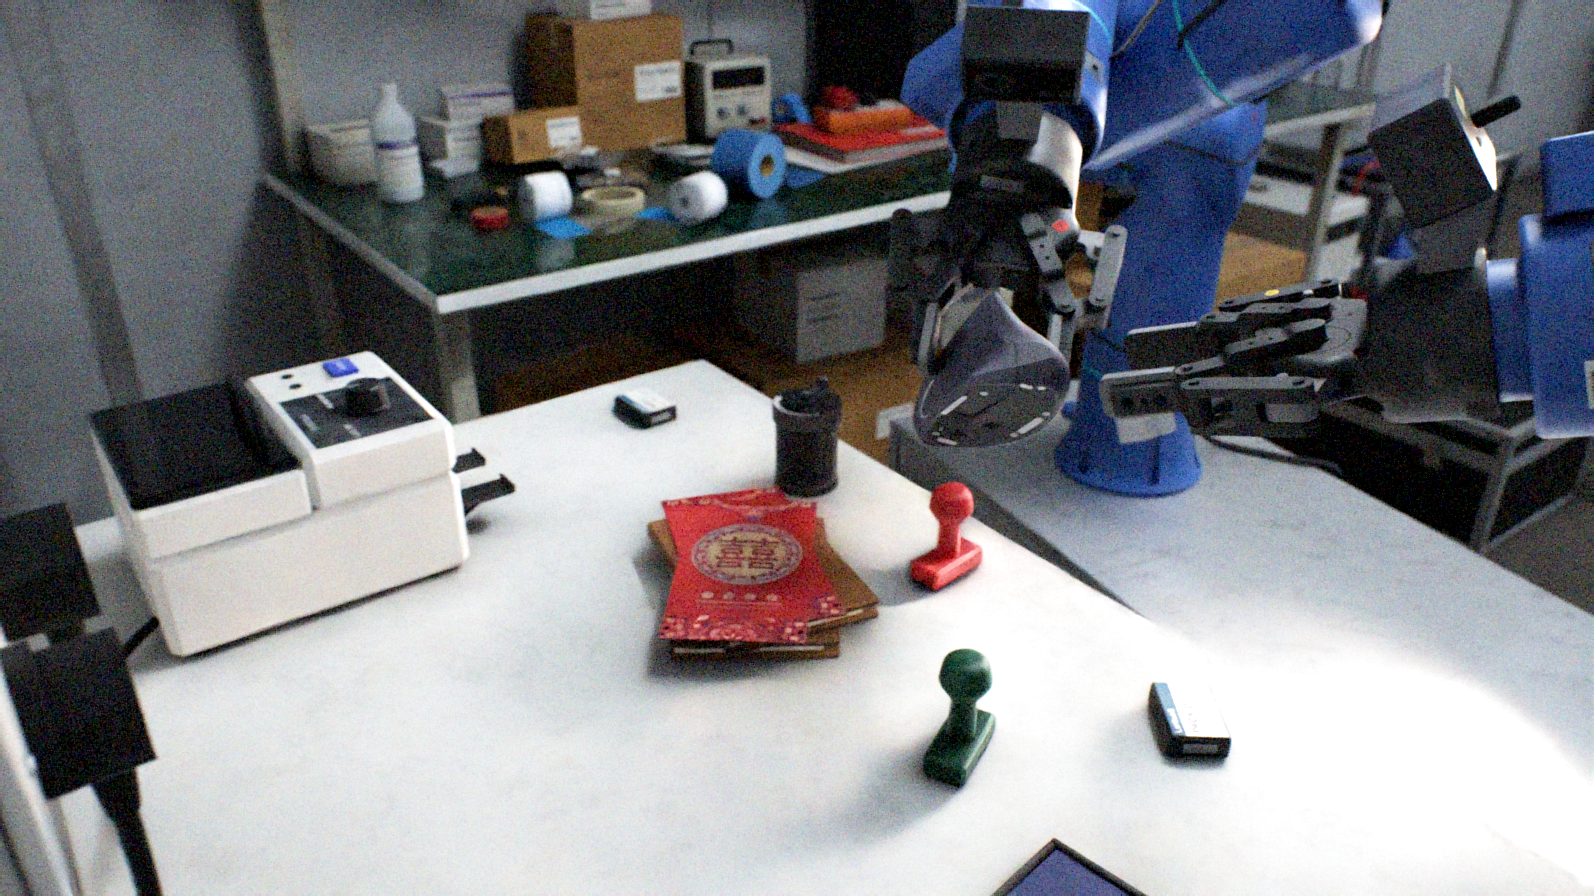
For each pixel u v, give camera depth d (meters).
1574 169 0.492
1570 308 0.478
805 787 0.637
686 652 0.737
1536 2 4.862
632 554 0.844
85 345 2.154
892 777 0.645
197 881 0.578
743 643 0.725
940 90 0.745
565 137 2.231
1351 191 3.720
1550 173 0.497
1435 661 1.015
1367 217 4.508
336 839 0.603
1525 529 2.638
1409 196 0.493
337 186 2.104
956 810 0.623
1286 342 0.554
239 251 2.251
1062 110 0.725
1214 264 1.186
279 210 2.266
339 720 0.684
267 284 2.304
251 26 2.123
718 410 1.056
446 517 0.798
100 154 2.058
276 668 0.726
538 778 0.643
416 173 2.011
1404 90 0.521
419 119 2.278
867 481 0.941
